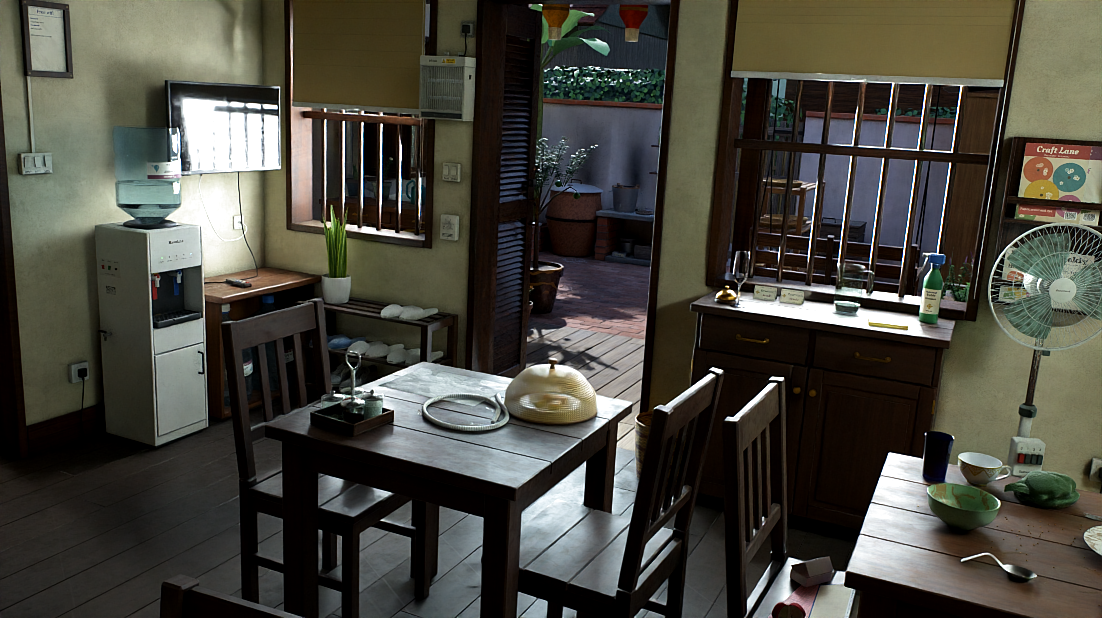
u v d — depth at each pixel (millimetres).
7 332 3828
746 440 2116
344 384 4655
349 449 2308
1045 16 3309
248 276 4810
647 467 2122
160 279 4146
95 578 3039
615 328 6834
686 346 4123
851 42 3590
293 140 4904
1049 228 3407
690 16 3863
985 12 3375
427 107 4441
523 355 5179
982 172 7590
